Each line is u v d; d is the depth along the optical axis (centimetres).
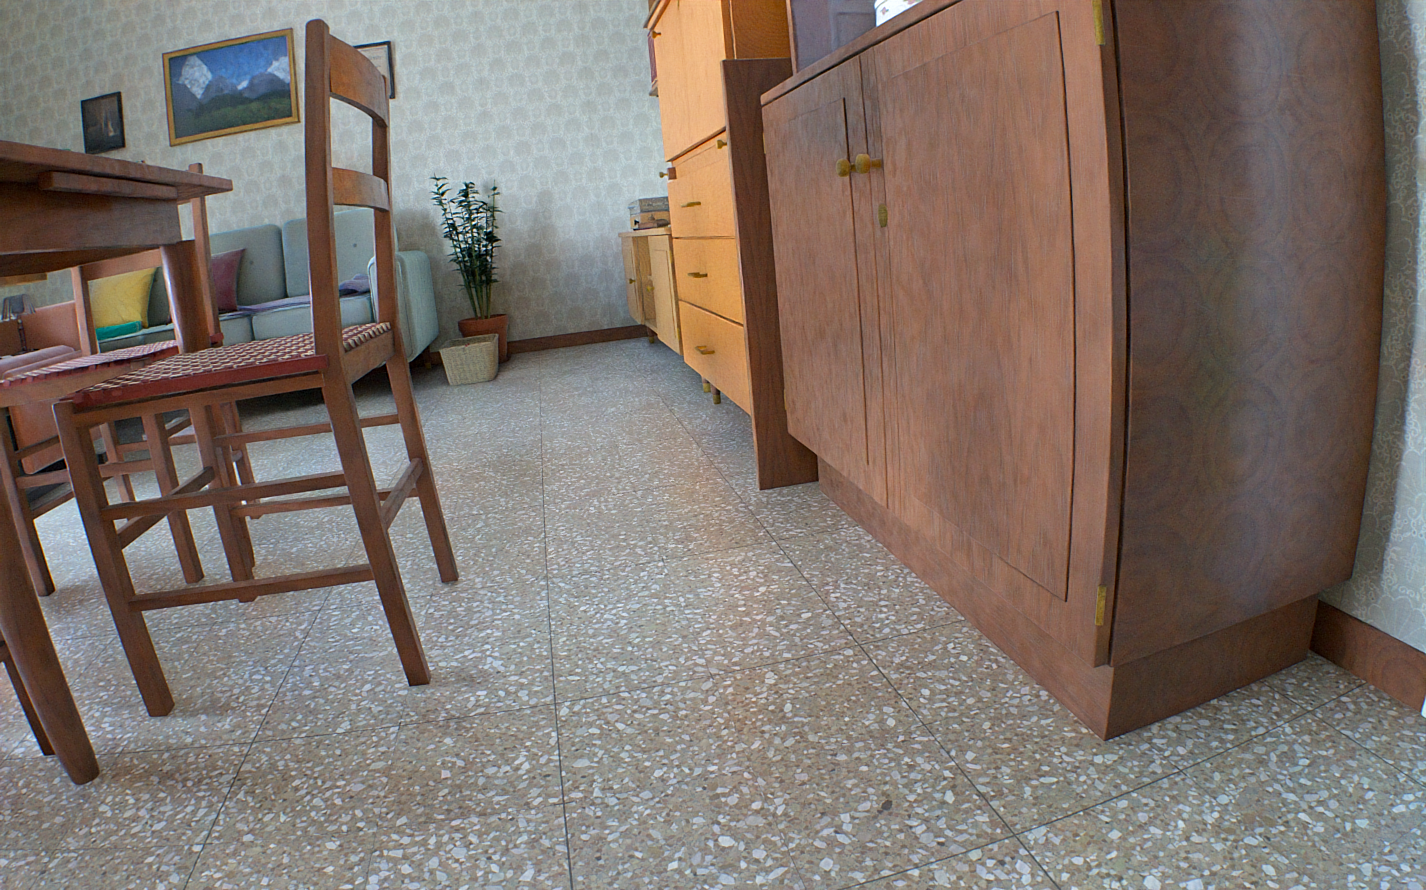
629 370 328.8
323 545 157.0
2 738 84.9
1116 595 69.9
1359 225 68.2
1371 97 65.4
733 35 152.8
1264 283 66.2
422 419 272.6
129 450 167.0
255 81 347.9
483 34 371.5
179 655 110.9
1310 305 68.4
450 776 82.6
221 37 338.6
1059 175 66.0
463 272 374.1
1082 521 71.0
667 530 152.3
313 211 86.0
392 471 209.3
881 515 134.6
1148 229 61.8
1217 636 78.9
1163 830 63.9
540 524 160.8
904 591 118.8
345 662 108.7
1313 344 69.5
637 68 393.5
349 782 81.3
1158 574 70.3
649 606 121.7
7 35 304.4
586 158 398.4
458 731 91.3
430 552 149.8
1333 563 77.7
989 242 79.5
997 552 87.0
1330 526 76.1
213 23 335.7
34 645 72.8
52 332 234.4
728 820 73.9
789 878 65.6
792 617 114.5
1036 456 76.9
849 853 67.9
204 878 64.6
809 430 150.7
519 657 108.6
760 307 160.9
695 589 126.3
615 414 252.3
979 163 78.5
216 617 124.5
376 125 116.0
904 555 127.0
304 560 149.2
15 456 129.6
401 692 100.4
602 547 146.5
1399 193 67.6
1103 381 65.4
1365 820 58.1
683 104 200.5
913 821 71.0
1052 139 65.9
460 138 381.1
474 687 101.2
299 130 360.2
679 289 245.3
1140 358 64.3
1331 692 77.6
